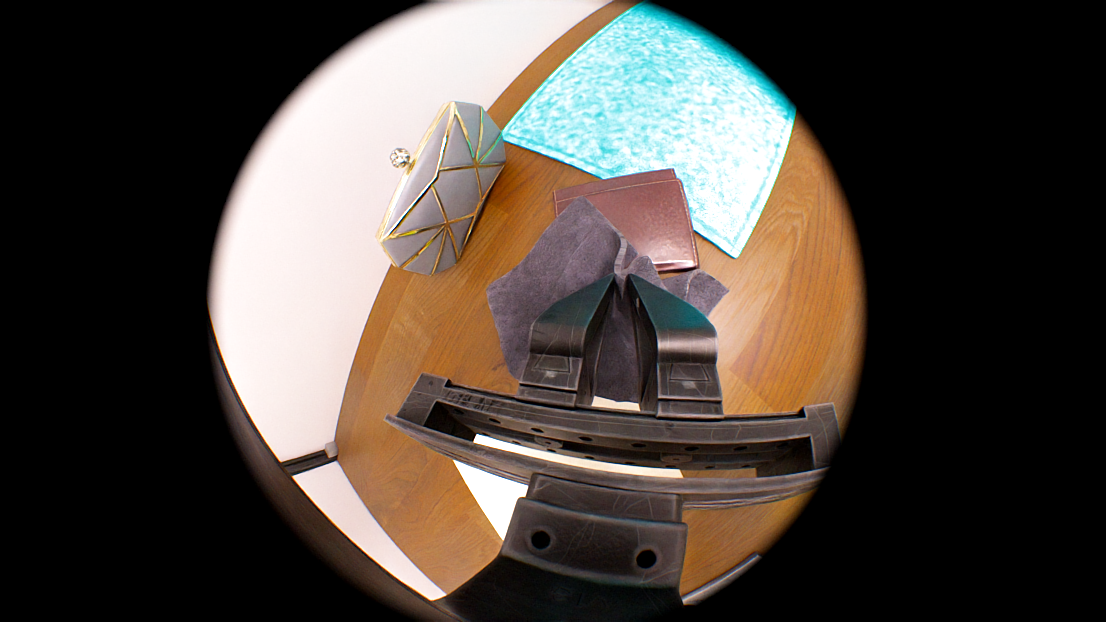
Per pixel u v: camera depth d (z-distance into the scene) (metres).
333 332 0.297
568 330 0.075
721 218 0.163
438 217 0.199
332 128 0.146
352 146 0.177
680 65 0.166
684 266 0.164
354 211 0.228
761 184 0.146
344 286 0.275
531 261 0.225
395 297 0.313
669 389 0.059
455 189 0.198
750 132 0.145
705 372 0.059
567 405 0.065
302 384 0.282
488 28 0.168
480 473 0.248
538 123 0.232
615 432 0.056
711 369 0.059
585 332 0.073
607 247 0.163
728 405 0.160
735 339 0.161
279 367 0.232
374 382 0.331
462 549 0.262
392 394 0.312
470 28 0.156
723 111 0.154
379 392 0.326
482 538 0.248
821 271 0.125
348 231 0.237
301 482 0.300
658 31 0.170
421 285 0.291
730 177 0.158
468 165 0.195
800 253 0.136
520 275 0.231
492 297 0.231
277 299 0.195
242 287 0.145
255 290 0.163
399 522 0.321
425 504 0.288
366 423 0.345
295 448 0.312
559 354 0.077
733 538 0.135
